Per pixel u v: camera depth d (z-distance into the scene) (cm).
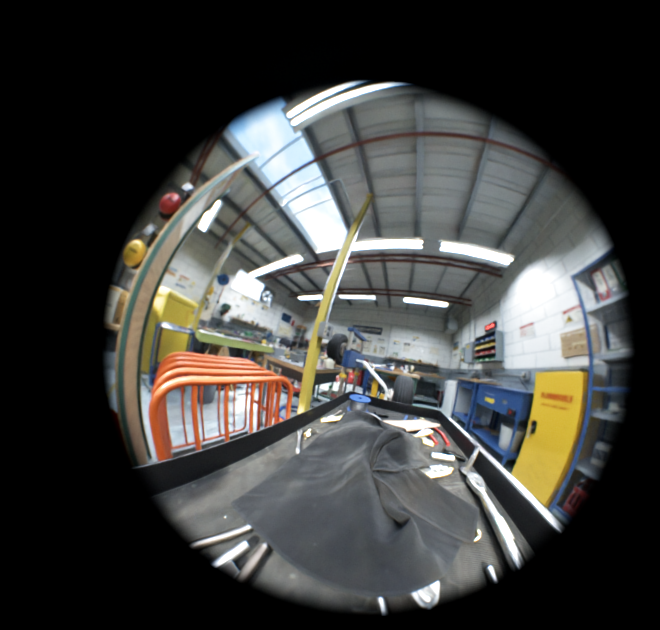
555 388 39.2
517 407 68.2
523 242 79.9
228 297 218.6
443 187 74.0
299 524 5.1
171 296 58.2
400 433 19.1
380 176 79.5
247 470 8.6
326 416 31.4
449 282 239.4
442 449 20.9
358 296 332.1
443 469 15.0
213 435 50.9
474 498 8.5
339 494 9.6
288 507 6.2
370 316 449.2
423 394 360.2
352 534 5.0
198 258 117.8
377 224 149.3
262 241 182.1
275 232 164.8
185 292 115.0
